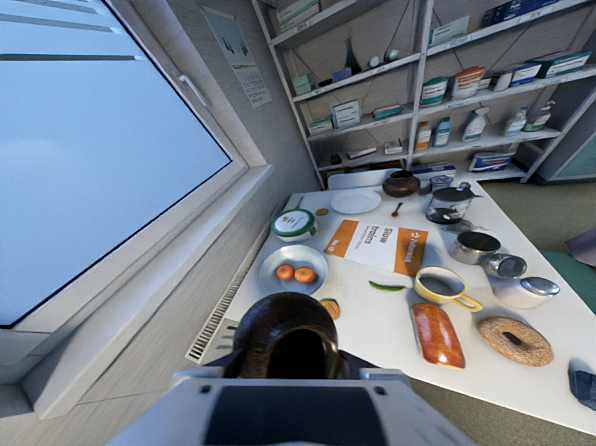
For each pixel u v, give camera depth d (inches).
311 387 3.22
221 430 2.56
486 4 37.36
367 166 66.84
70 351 15.59
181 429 2.73
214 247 27.01
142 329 18.41
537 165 48.65
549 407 10.23
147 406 18.46
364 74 41.06
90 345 15.43
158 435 2.61
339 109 50.99
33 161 15.96
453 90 42.30
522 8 30.38
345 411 2.77
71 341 16.49
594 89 35.00
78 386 13.40
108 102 20.74
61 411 12.65
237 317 20.64
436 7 39.13
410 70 47.77
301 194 39.21
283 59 52.52
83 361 14.36
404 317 15.73
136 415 17.61
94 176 19.40
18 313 14.93
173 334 21.10
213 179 32.55
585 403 9.79
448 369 12.54
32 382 14.27
